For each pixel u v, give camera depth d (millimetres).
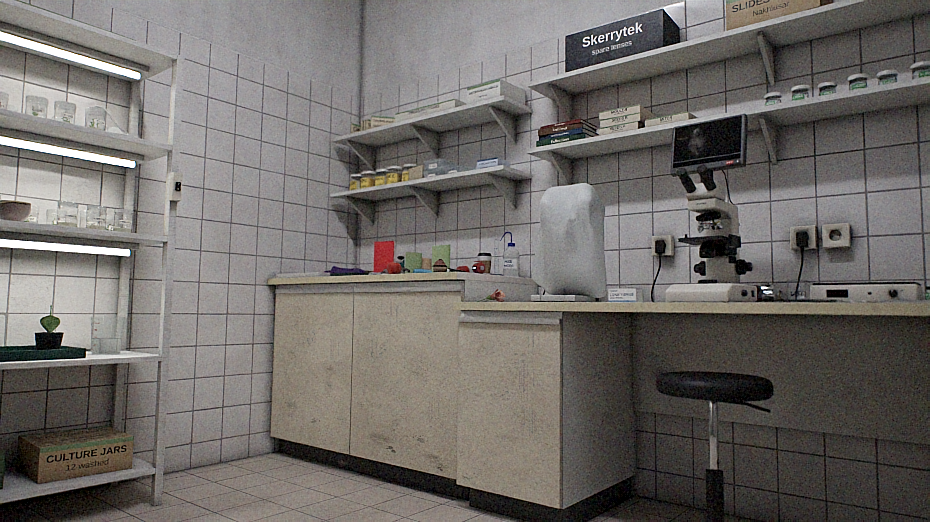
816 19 2094
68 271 2516
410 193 3389
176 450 2828
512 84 2921
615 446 2403
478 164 2949
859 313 1549
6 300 2349
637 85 2665
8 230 2123
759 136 2342
